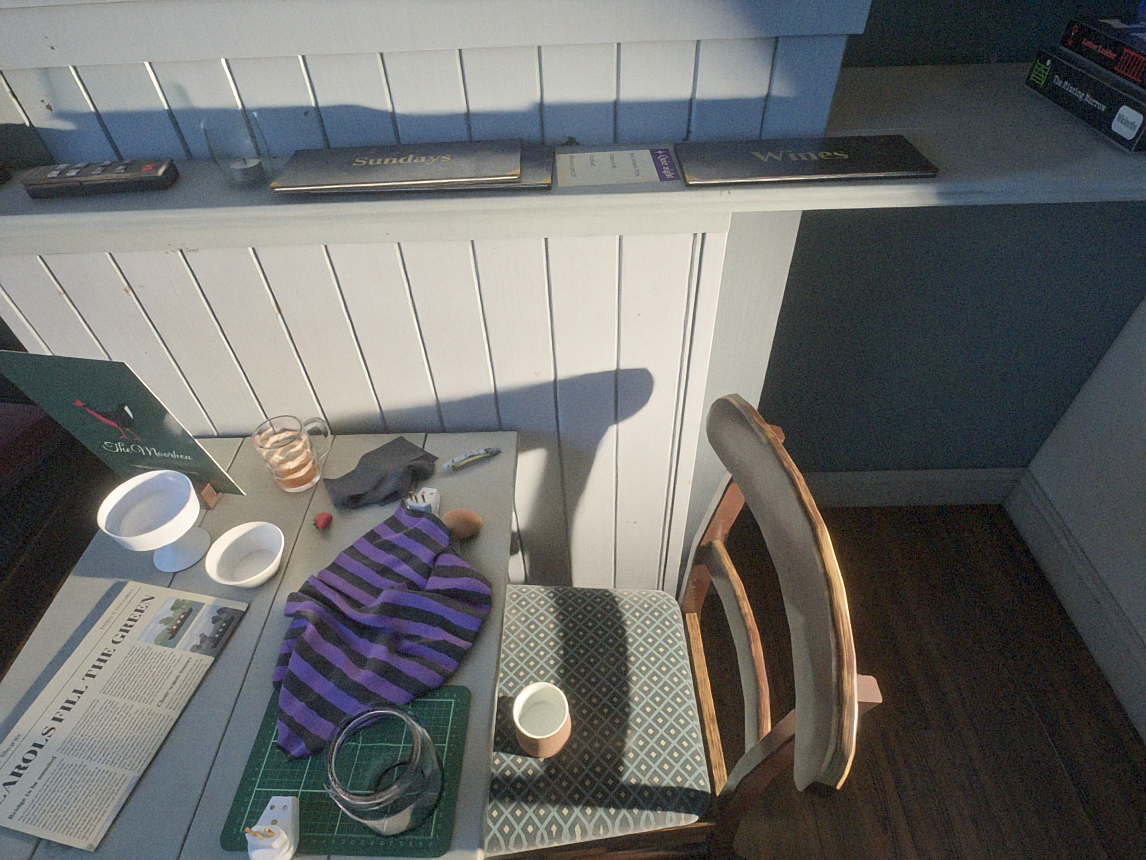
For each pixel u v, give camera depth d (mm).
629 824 902
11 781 698
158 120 845
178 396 1037
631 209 774
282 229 823
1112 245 1303
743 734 1438
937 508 1865
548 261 867
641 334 950
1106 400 1501
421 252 855
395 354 976
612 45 784
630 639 1082
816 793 596
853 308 1412
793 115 841
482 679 768
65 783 694
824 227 1277
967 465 1778
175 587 873
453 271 875
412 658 779
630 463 1151
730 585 972
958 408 1625
